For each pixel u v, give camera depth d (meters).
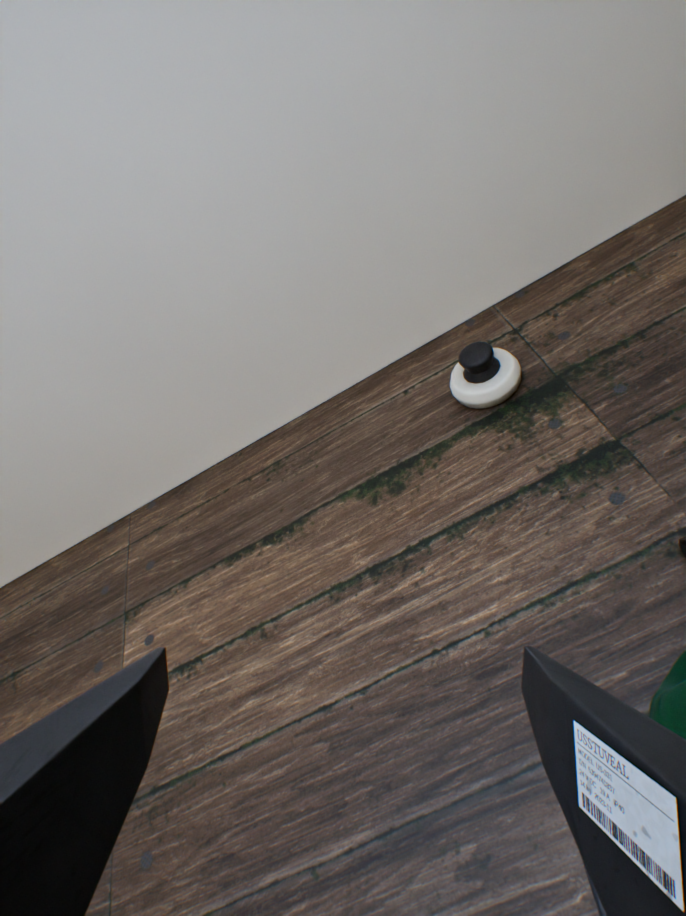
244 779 0.415
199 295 0.533
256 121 0.453
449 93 0.474
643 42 0.484
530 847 0.316
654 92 0.513
